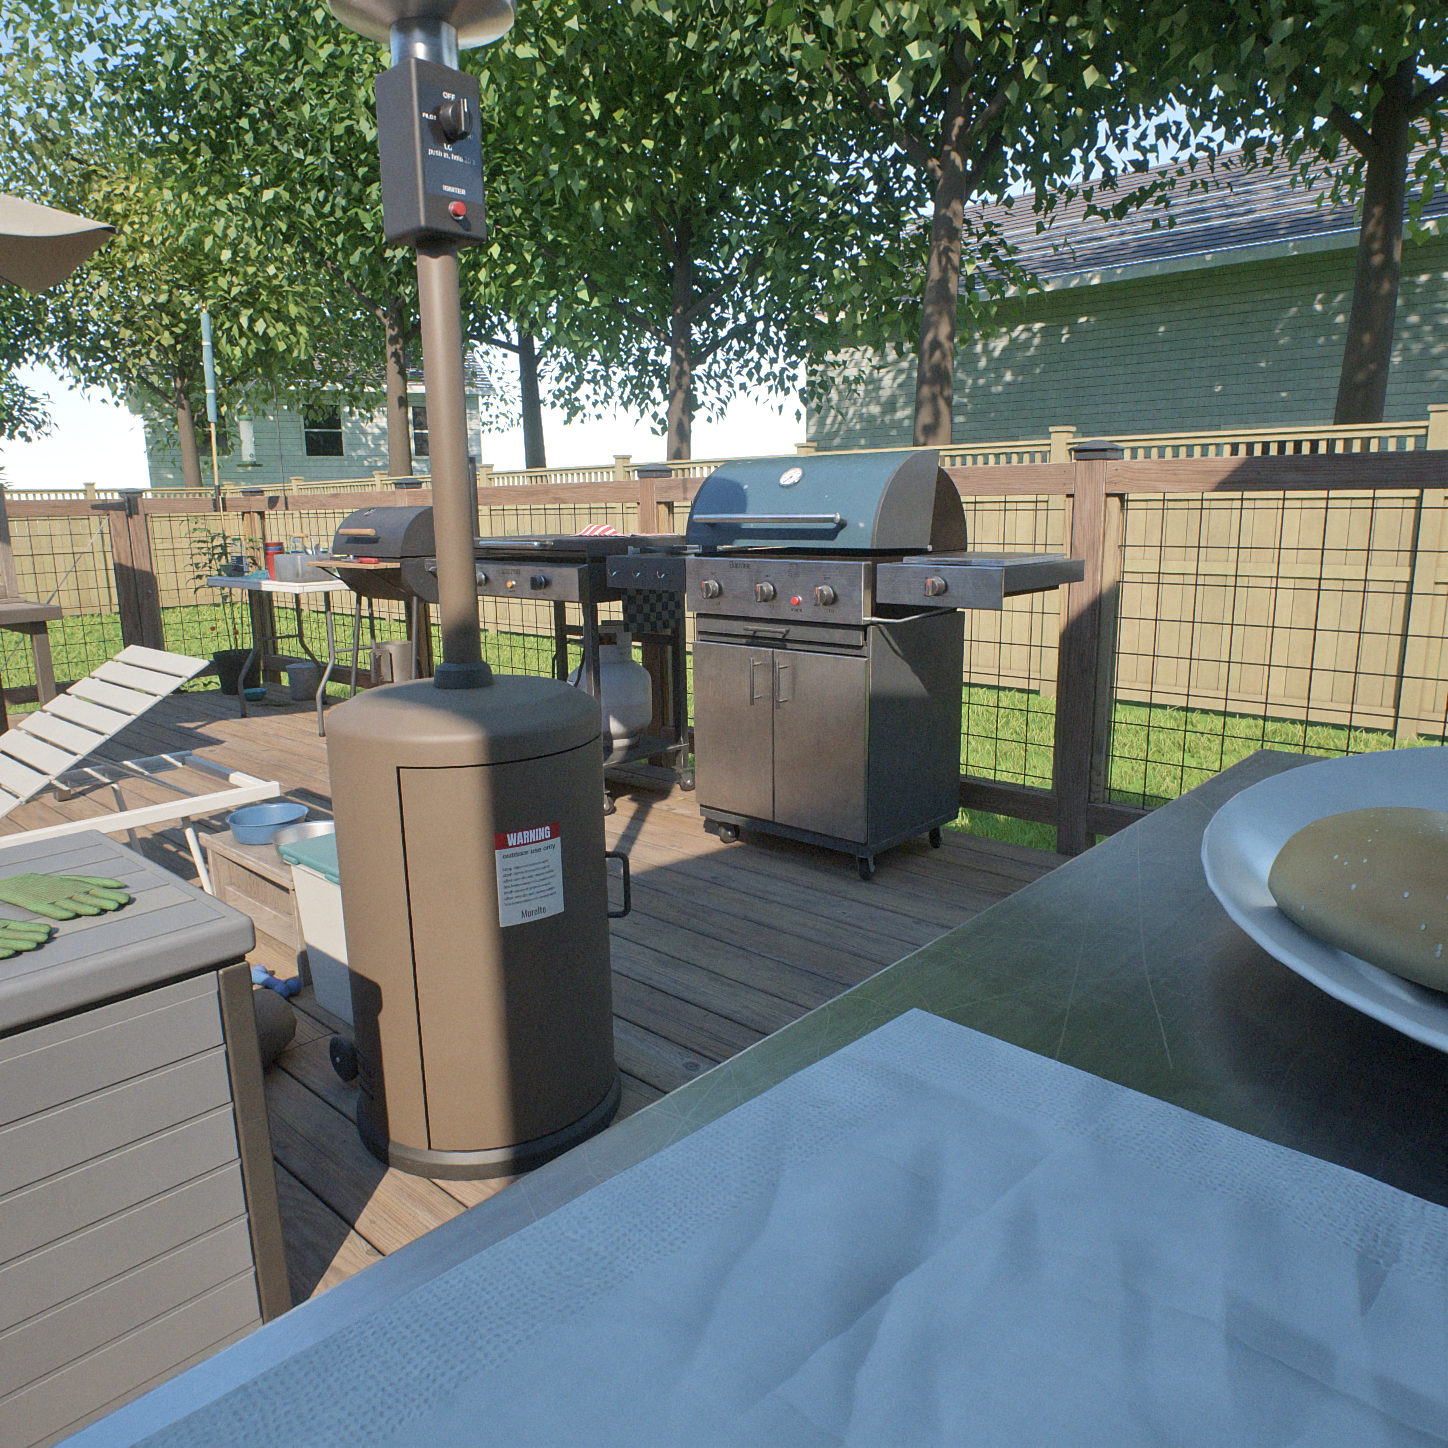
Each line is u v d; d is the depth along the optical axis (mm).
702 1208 226
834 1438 169
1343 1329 189
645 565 3305
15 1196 1128
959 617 3120
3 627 4154
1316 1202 222
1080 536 3021
